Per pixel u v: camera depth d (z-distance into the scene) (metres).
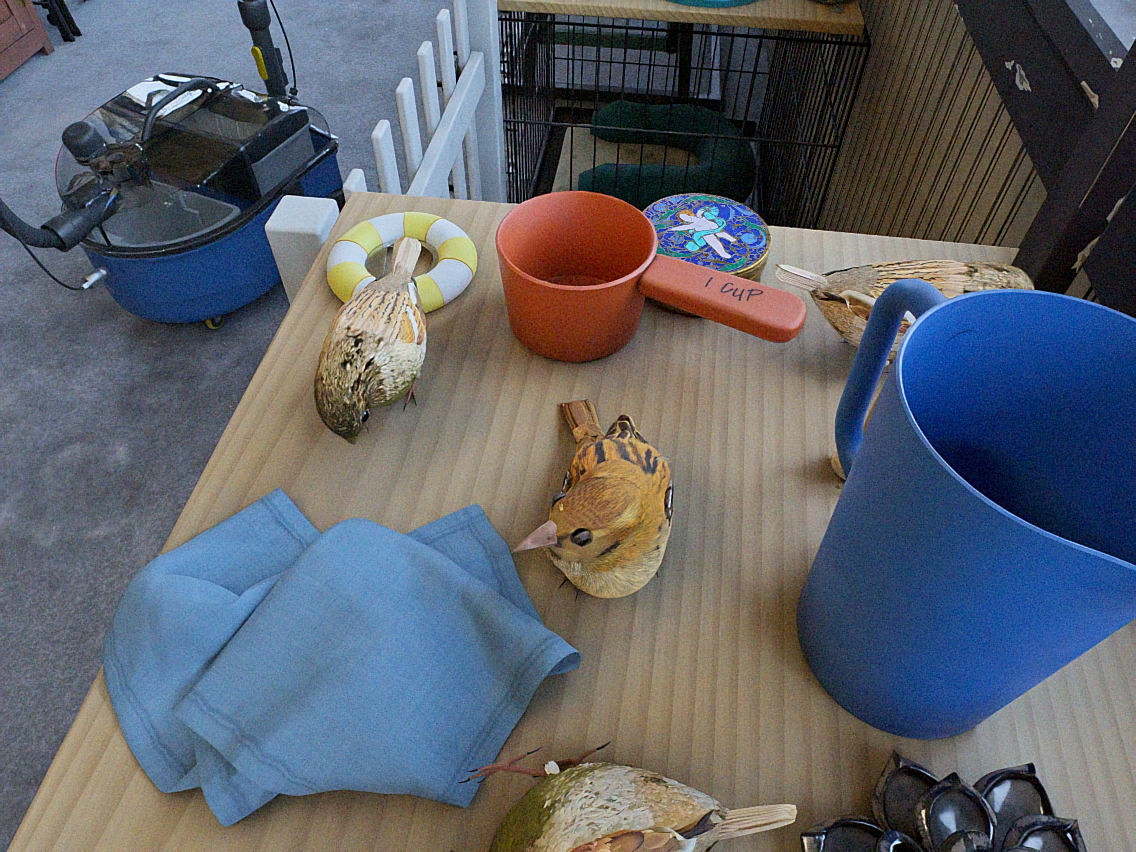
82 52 2.447
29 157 2.052
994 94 0.781
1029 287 0.375
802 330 0.452
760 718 0.307
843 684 0.298
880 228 1.115
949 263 0.388
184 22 2.592
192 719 0.292
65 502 1.347
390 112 2.215
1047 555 0.191
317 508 0.369
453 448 0.393
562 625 0.332
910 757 0.298
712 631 0.331
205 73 2.359
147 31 2.546
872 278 0.395
